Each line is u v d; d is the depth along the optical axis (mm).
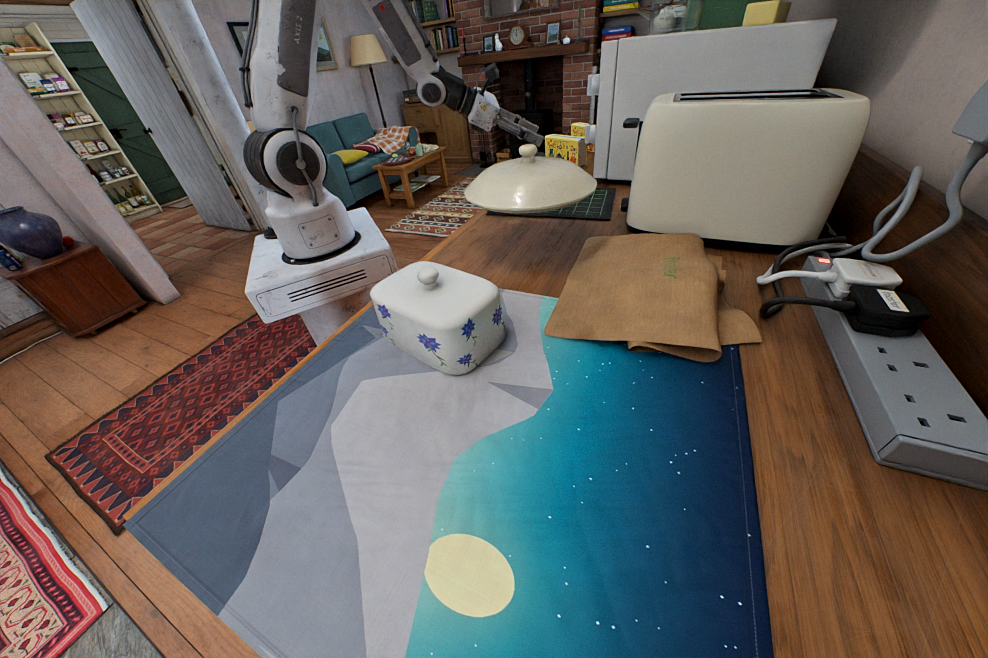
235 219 3476
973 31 331
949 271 292
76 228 2268
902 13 454
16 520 1202
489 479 259
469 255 556
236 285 2560
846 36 612
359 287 697
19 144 1843
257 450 297
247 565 224
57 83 3607
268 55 514
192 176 3361
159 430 1489
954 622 168
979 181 298
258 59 512
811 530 209
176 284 2695
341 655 184
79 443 1470
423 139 5121
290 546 232
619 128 688
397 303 344
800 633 173
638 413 291
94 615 947
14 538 1148
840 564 194
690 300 354
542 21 3461
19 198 2019
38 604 979
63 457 1415
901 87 431
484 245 580
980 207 293
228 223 3595
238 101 3016
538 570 208
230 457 294
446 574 211
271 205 623
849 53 590
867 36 538
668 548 210
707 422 277
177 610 948
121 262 2305
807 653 167
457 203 3476
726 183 443
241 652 864
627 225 558
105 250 2303
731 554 204
